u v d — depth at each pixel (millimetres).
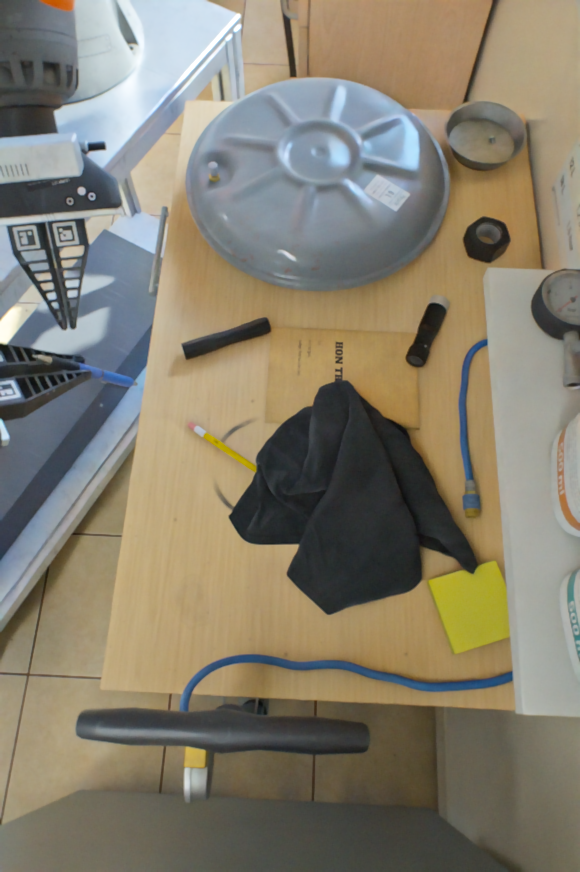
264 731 521
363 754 1297
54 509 1327
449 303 793
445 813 1204
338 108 819
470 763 1079
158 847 830
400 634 663
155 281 913
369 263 761
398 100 1295
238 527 701
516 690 449
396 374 769
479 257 830
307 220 755
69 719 1317
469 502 699
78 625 1386
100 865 734
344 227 754
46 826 919
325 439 707
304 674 648
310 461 706
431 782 1279
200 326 797
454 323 801
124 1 909
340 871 759
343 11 1132
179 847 835
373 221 755
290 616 669
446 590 670
